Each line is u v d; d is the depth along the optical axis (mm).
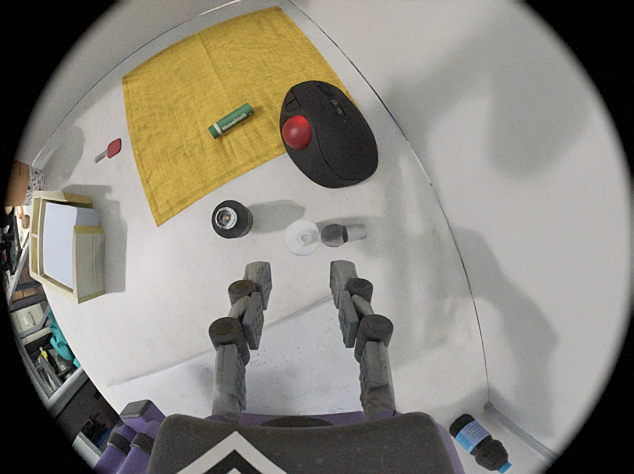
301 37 198
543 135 80
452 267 248
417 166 232
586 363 75
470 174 171
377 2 111
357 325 79
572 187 75
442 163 199
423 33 109
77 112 143
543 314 137
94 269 157
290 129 170
